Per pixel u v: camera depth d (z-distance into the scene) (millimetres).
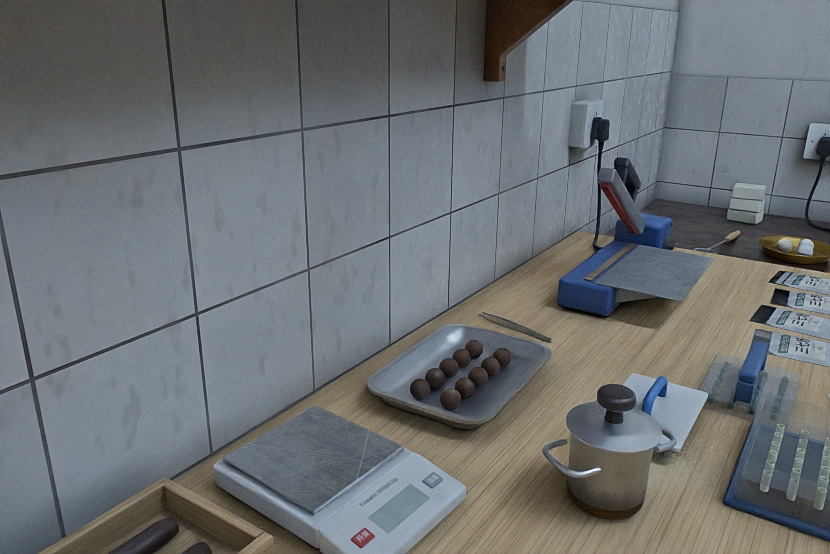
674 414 706
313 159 708
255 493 575
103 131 509
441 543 555
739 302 1059
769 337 936
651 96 1708
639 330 956
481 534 565
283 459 604
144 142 539
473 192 1017
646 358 874
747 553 547
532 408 755
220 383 659
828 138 1627
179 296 598
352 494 570
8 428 492
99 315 536
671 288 968
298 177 695
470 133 975
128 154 530
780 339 927
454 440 694
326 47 692
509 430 713
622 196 1024
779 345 909
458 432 708
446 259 987
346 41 716
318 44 682
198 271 610
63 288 506
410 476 599
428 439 696
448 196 957
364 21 733
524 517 585
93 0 483
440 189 935
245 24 600
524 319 989
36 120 467
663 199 1927
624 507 572
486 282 1115
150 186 552
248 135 628
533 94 1126
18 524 513
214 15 571
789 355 880
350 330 822
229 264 639
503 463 658
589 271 1040
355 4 716
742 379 740
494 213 1090
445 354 871
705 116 1806
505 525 576
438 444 687
